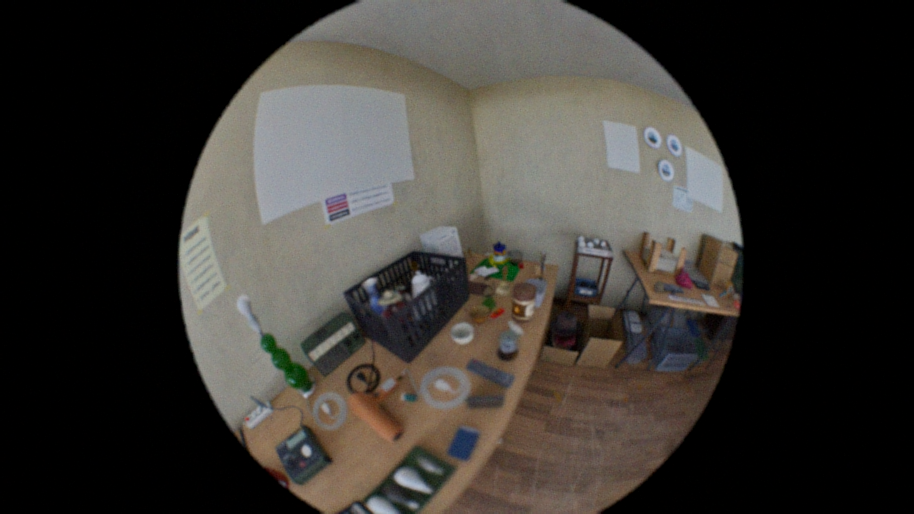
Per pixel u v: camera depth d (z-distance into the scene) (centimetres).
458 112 127.9
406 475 21.2
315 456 18.2
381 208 90.2
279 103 24.2
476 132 155.3
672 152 55.1
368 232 86.1
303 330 58.4
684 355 51.1
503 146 150.1
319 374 53.4
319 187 58.1
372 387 51.4
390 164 87.9
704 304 36.5
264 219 39.1
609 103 74.2
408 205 106.4
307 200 54.8
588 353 104.4
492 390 49.7
